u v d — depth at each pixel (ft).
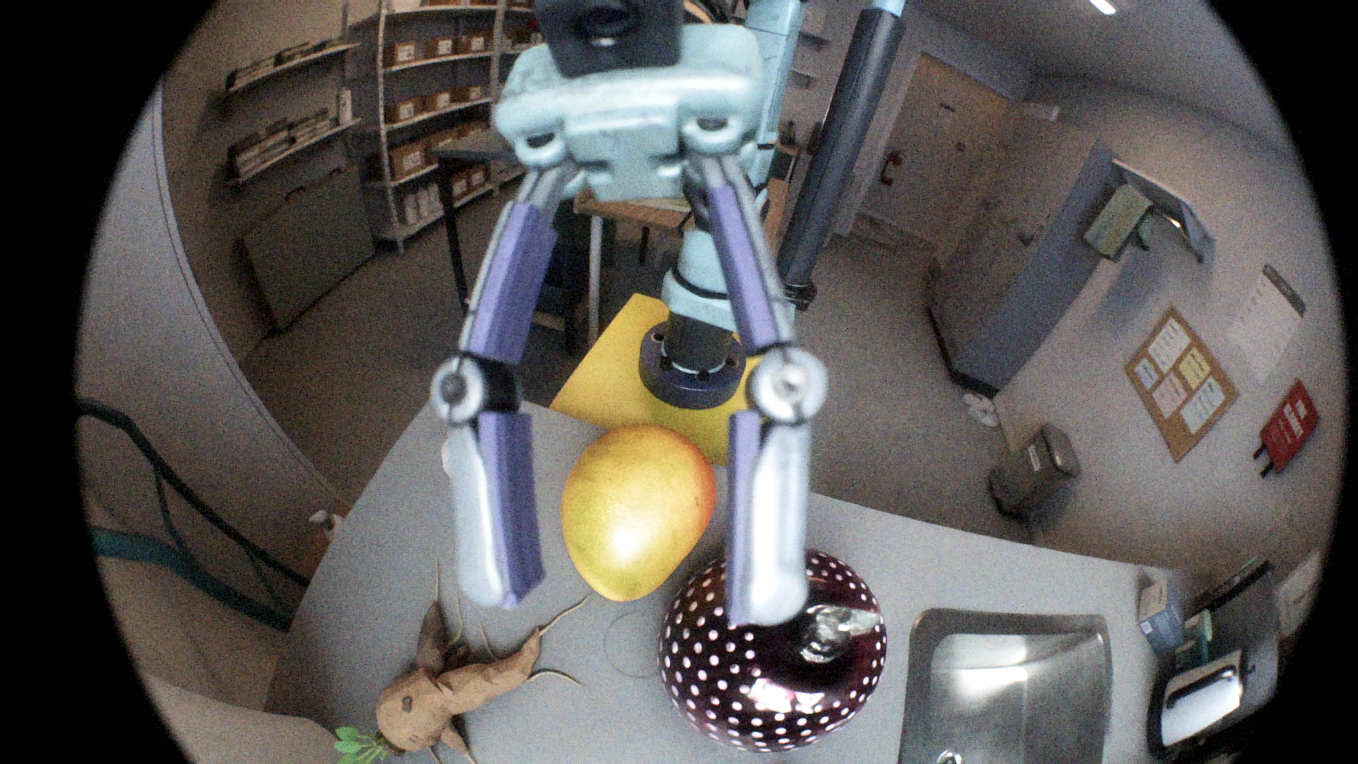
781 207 4.922
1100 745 0.607
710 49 0.177
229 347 3.296
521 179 10.167
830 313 7.942
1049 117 4.924
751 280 0.199
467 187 7.887
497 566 0.186
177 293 0.548
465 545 0.188
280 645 1.189
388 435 3.978
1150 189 2.658
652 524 0.828
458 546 0.190
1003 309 5.899
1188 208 1.849
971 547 1.311
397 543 0.891
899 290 9.754
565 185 0.238
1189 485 2.162
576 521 0.829
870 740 0.786
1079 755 0.679
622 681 0.831
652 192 0.261
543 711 0.721
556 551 1.034
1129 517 3.103
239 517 1.214
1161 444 2.824
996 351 6.542
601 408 1.832
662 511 0.845
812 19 6.483
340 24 2.342
